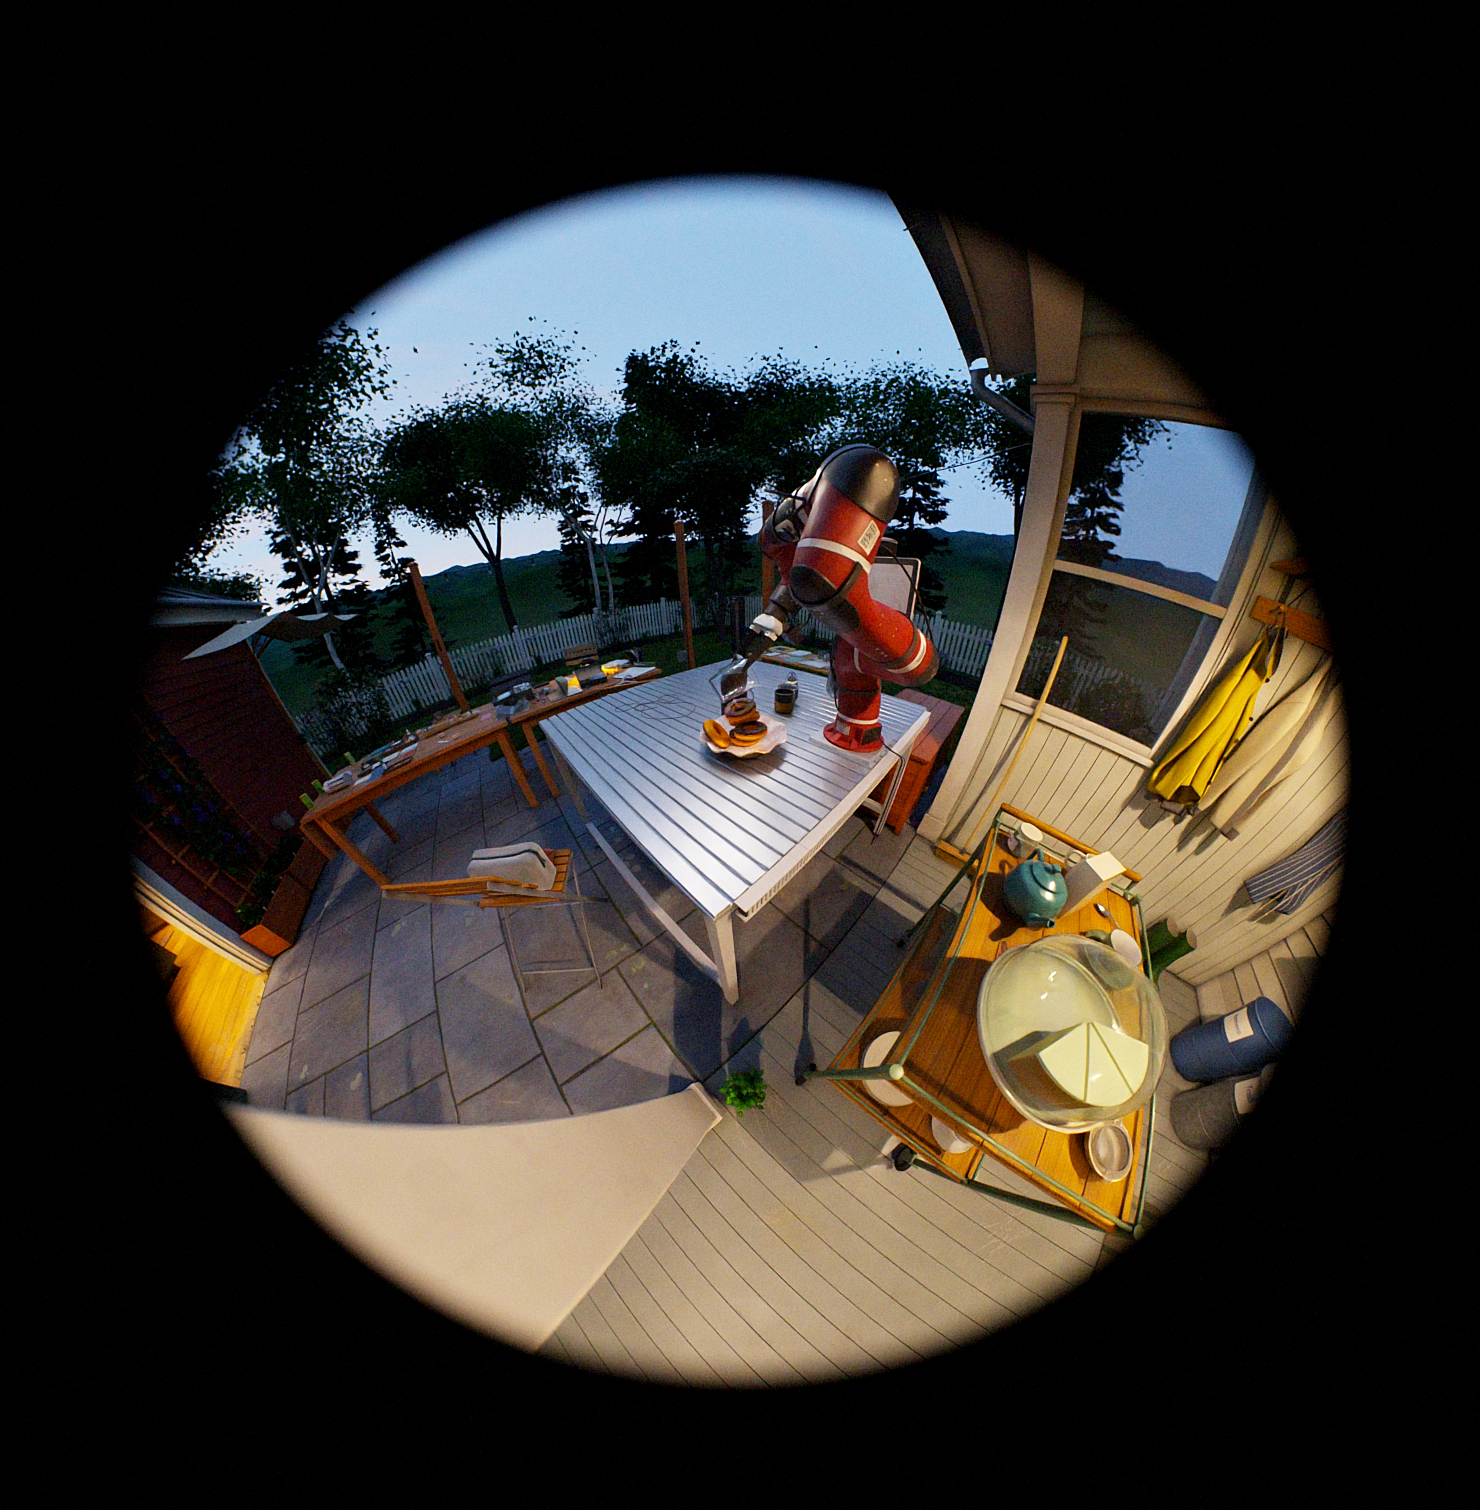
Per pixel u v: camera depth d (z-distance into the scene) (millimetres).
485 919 1257
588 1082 741
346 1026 617
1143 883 760
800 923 1311
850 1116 651
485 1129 90
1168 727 573
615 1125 212
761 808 704
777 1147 593
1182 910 603
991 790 1317
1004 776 1174
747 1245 348
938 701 2090
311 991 657
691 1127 385
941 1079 270
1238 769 343
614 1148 174
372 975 856
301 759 1518
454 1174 52
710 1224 399
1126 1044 141
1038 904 393
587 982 1067
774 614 692
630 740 1006
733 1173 529
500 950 1130
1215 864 473
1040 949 313
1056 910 377
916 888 1407
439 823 1864
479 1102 593
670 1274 270
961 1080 262
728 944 625
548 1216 67
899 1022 630
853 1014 951
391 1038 665
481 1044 770
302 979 678
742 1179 514
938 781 2168
